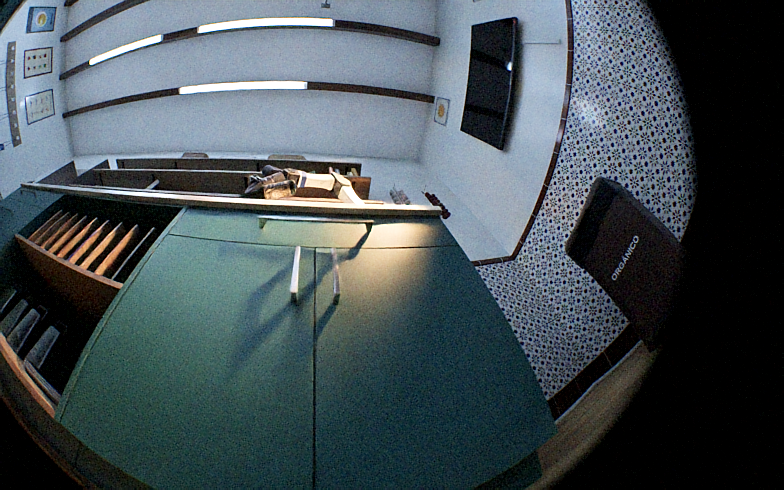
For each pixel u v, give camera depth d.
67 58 1.901
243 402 0.239
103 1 1.629
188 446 0.147
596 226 0.371
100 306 0.438
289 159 1.912
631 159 0.323
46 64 1.501
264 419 0.219
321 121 2.653
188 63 2.282
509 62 1.060
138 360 0.250
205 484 0.096
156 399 0.200
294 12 2.089
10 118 1.043
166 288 0.416
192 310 0.382
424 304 0.429
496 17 1.113
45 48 1.343
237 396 0.247
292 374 0.296
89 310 0.471
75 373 0.158
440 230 0.679
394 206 0.762
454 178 2.015
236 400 0.240
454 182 2.014
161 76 2.317
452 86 1.962
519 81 1.069
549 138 0.883
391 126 2.673
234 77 2.400
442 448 0.155
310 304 0.433
